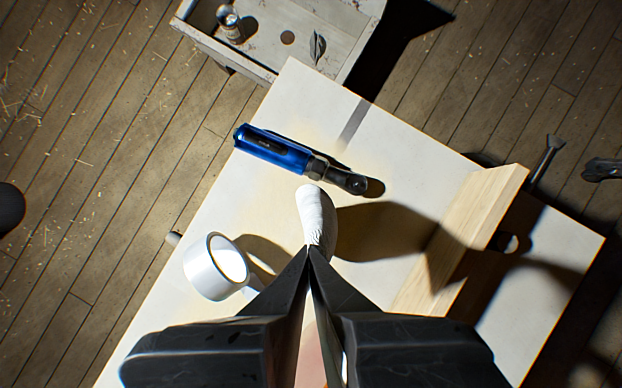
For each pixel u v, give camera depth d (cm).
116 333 127.1
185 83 128.5
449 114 126.5
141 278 127.4
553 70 126.2
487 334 36.1
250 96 128.4
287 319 6.7
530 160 125.7
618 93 125.6
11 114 129.5
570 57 126.1
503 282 36.2
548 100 126.0
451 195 36.5
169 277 36.8
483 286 35.0
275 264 36.5
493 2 127.0
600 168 118.1
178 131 128.3
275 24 118.5
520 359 36.0
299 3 116.6
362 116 36.8
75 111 129.1
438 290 28.0
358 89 127.3
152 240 127.6
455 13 127.2
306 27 118.2
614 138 125.3
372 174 36.5
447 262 29.2
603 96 125.6
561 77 126.0
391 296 36.4
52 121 129.1
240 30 111.4
